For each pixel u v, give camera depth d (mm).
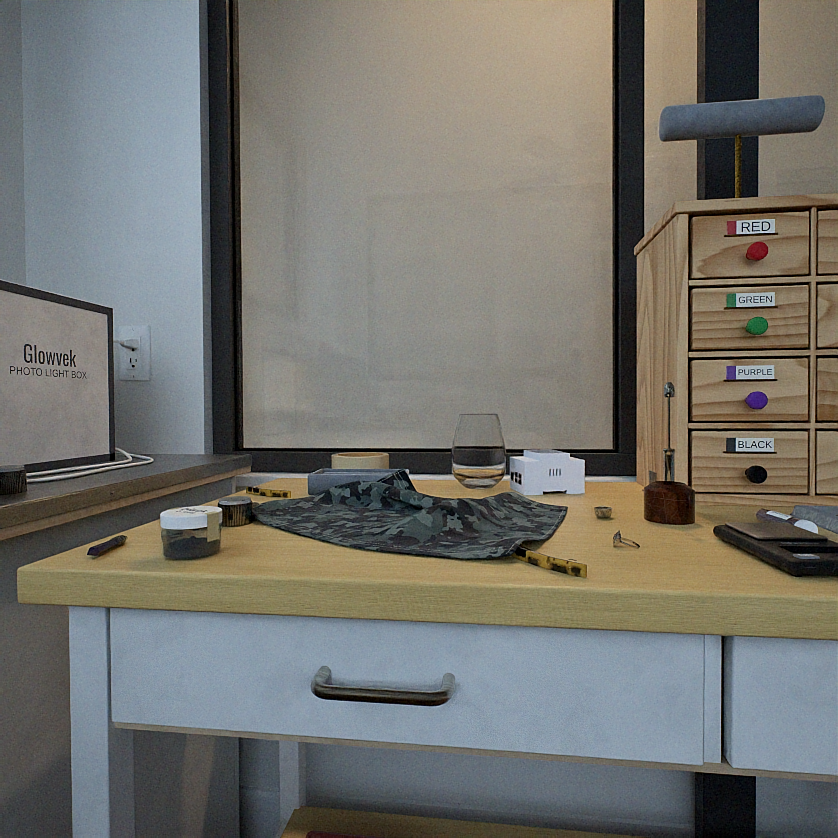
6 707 526
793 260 666
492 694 418
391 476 763
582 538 519
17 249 1135
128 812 487
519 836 853
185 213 1107
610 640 406
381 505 673
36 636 561
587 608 379
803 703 390
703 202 672
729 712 401
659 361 756
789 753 392
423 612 394
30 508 516
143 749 731
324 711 436
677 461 687
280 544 503
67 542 602
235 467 928
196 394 1110
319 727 437
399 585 396
